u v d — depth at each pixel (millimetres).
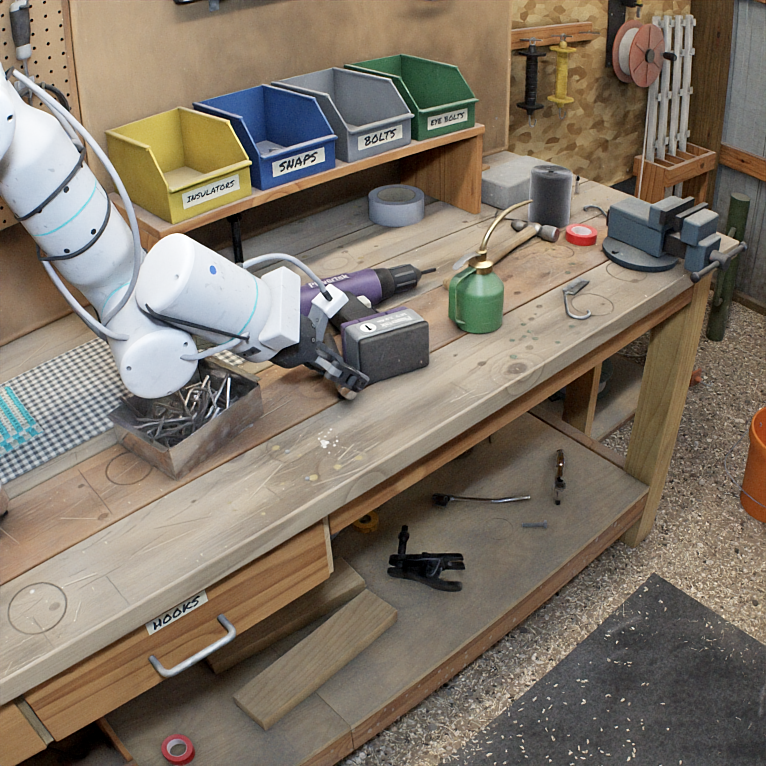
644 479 1942
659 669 1757
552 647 1835
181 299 853
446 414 1107
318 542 1048
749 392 2650
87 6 1079
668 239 1411
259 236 1575
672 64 2596
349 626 1564
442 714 1690
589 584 1991
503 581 1705
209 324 901
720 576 1987
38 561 876
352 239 1552
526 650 1830
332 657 1501
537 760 1578
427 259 1479
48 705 818
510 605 1652
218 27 1276
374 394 1145
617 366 2706
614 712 1668
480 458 2032
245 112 1397
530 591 1692
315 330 1044
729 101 2803
